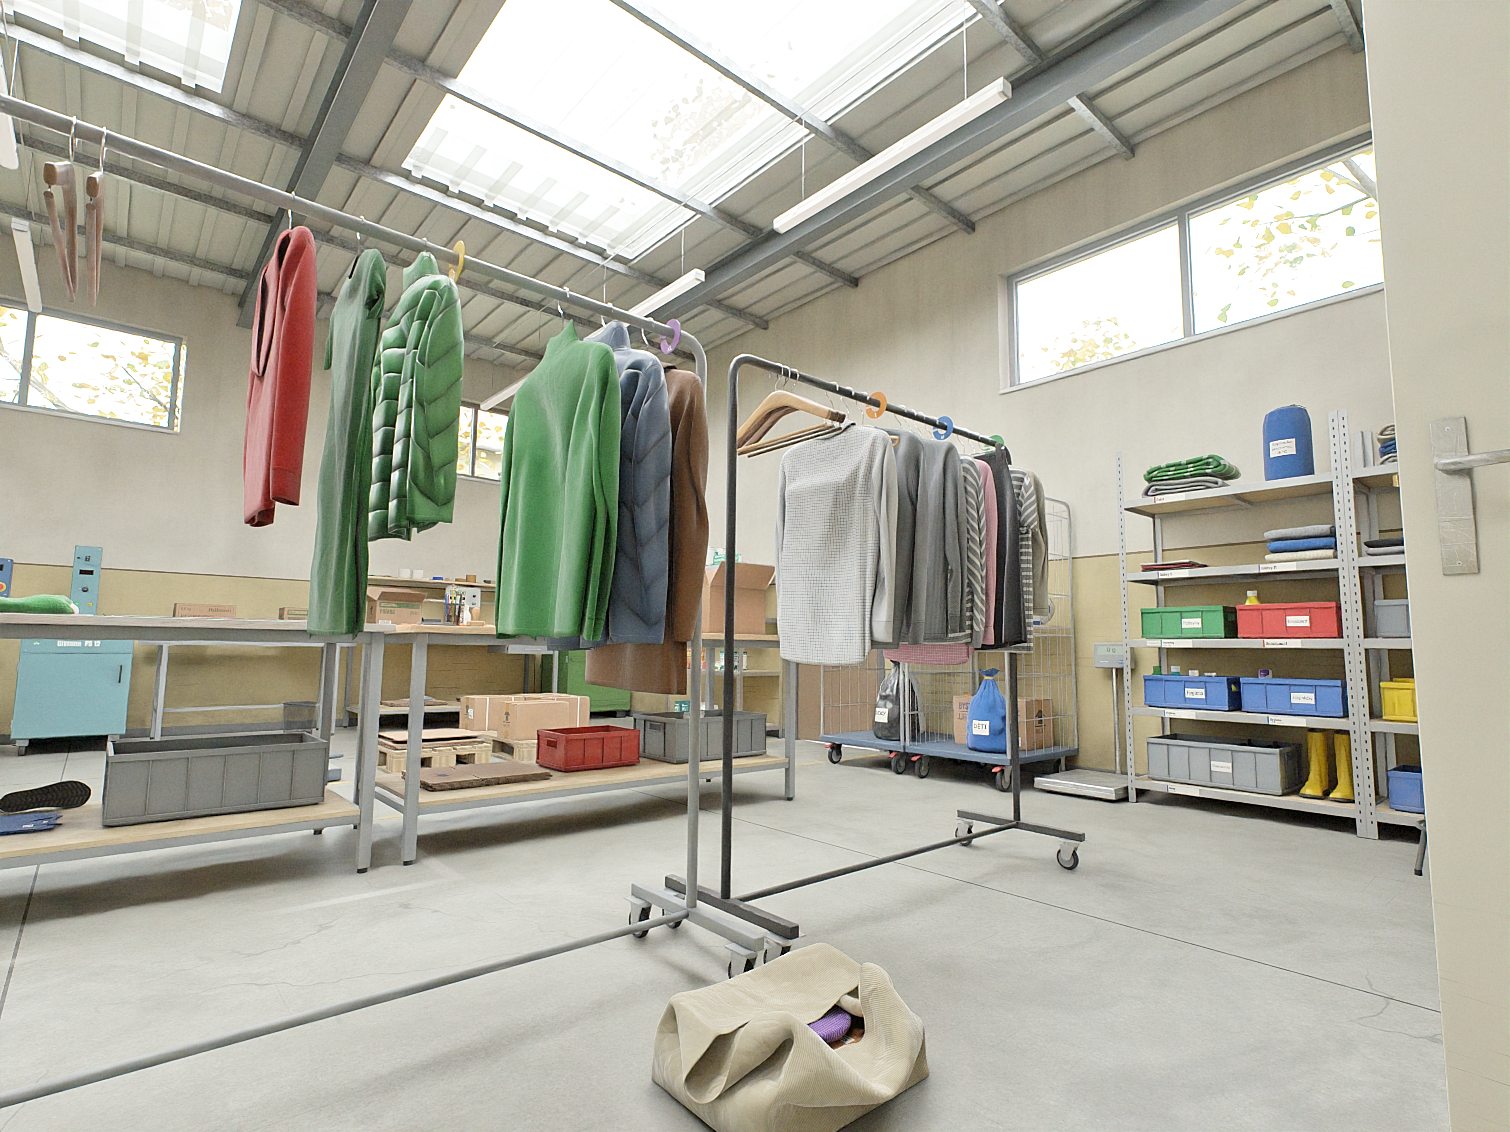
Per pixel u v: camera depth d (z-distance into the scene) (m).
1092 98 4.371
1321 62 4.022
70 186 1.171
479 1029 1.545
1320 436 3.901
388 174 5.080
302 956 1.898
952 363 5.670
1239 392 4.199
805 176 5.084
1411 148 1.147
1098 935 2.097
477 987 1.736
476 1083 1.354
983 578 2.426
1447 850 1.059
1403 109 1.158
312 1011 1.336
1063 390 4.985
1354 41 3.832
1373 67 1.192
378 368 1.627
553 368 1.728
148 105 4.520
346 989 1.719
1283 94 4.146
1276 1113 1.290
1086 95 4.358
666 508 1.631
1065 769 4.711
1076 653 4.786
